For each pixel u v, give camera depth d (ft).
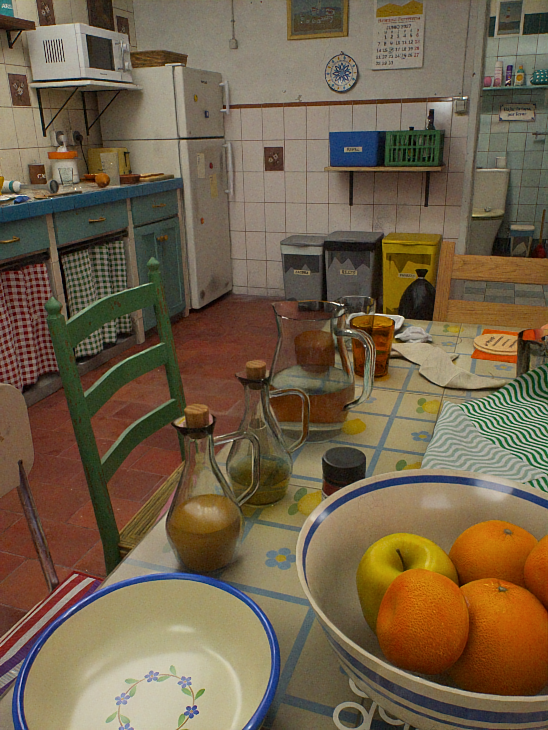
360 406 3.053
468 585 1.360
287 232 14.100
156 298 4.206
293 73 12.839
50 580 3.197
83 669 1.526
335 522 1.671
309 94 12.880
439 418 2.794
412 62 11.993
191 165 12.394
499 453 2.573
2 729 1.434
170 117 12.064
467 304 5.277
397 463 2.529
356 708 1.467
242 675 1.506
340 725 1.424
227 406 8.957
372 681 1.228
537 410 2.953
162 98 11.983
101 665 1.549
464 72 11.796
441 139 12.185
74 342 3.386
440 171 12.557
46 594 5.377
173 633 1.636
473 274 5.261
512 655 1.222
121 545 3.667
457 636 1.194
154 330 12.232
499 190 17.852
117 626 1.613
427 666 1.200
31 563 5.770
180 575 1.650
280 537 2.087
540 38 16.760
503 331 4.100
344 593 1.640
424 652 1.187
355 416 2.948
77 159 12.248
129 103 12.246
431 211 12.889
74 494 6.857
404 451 2.621
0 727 1.439
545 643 1.246
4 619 5.109
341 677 1.550
